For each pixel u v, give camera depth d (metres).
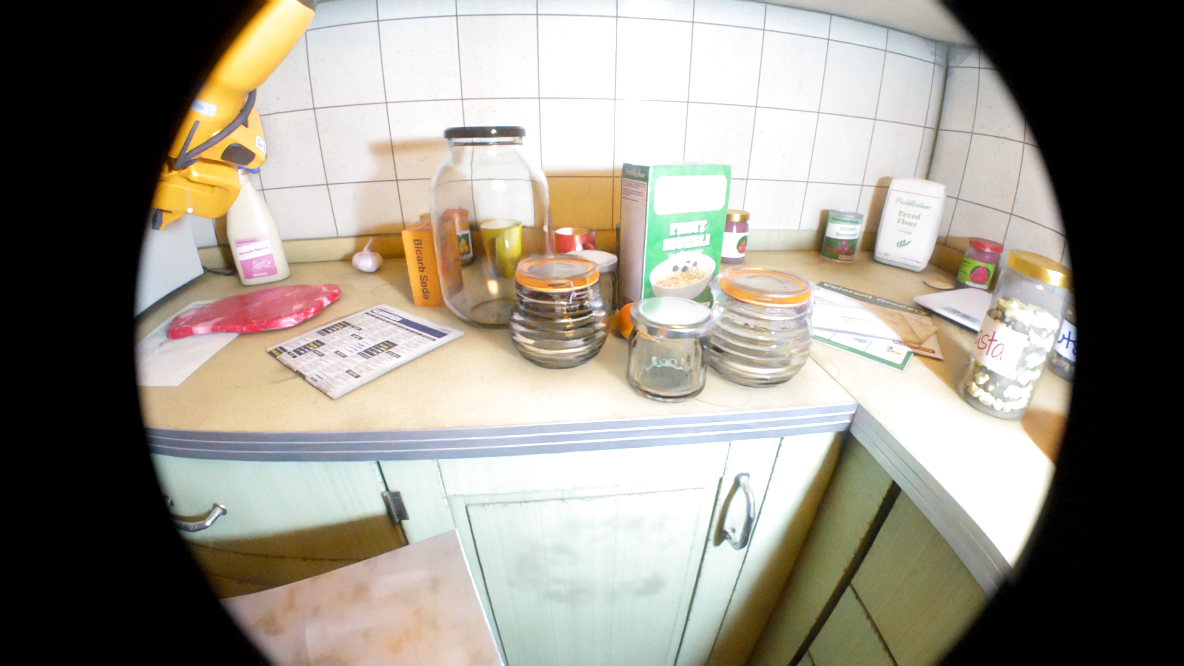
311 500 0.409
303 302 0.600
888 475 0.390
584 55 0.757
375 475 0.401
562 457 0.416
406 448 0.379
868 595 0.406
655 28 0.747
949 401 0.418
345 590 0.274
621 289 0.607
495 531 0.458
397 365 0.468
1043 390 0.430
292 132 0.747
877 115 0.858
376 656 0.234
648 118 0.821
